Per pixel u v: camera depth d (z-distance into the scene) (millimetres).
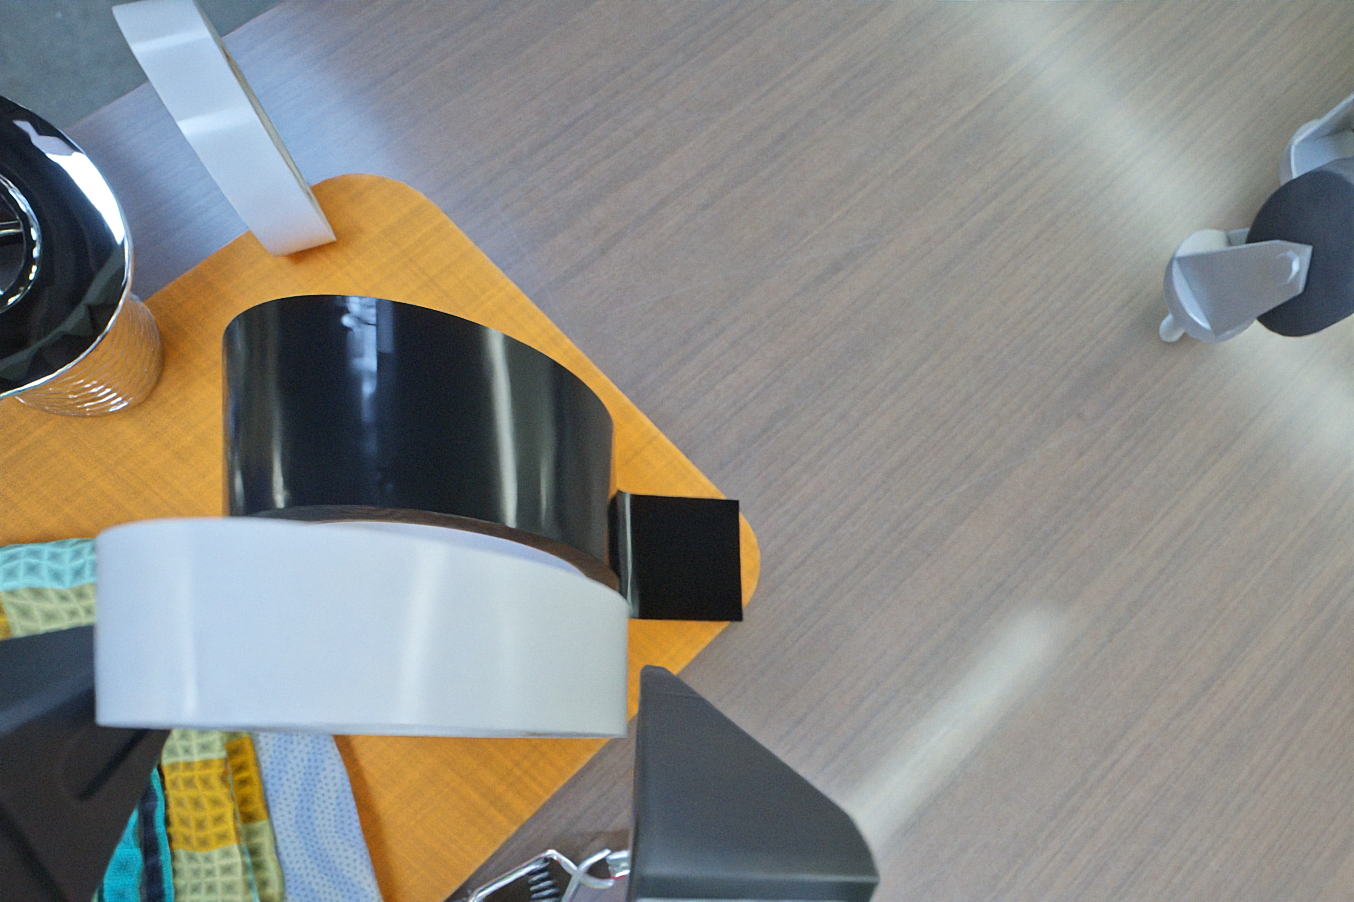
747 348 275
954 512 292
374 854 235
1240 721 320
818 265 283
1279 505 330
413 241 247
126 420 225
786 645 273
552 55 263
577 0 266
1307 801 326
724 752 96
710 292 273
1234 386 328
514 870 236
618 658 95
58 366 183
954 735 288
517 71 260
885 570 284
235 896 210
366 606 68
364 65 248
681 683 117
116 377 213
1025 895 292
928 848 283
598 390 259
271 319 156
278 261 237
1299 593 331
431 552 71
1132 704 307
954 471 293
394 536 69
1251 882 317
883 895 278
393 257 245
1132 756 306
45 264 183
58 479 220
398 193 246
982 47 305
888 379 288
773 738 270
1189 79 330
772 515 274
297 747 223
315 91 244
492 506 166
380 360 156
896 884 279
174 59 184
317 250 240
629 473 260
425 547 71
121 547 67
